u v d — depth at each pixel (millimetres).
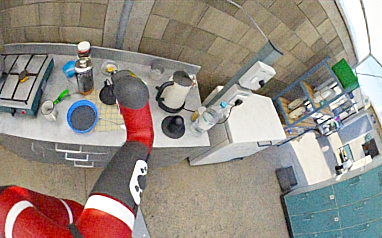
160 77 967
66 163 804
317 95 1517
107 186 186
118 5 673
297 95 2486
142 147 338
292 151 3142
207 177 1789
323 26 1154
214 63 1414
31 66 371
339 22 1097
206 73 1519
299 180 2794
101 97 649
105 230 123
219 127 1301
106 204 159
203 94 1842
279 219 2009
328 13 1002
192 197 1555
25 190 79
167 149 907
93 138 580
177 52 1191
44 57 445
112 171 221
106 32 802
